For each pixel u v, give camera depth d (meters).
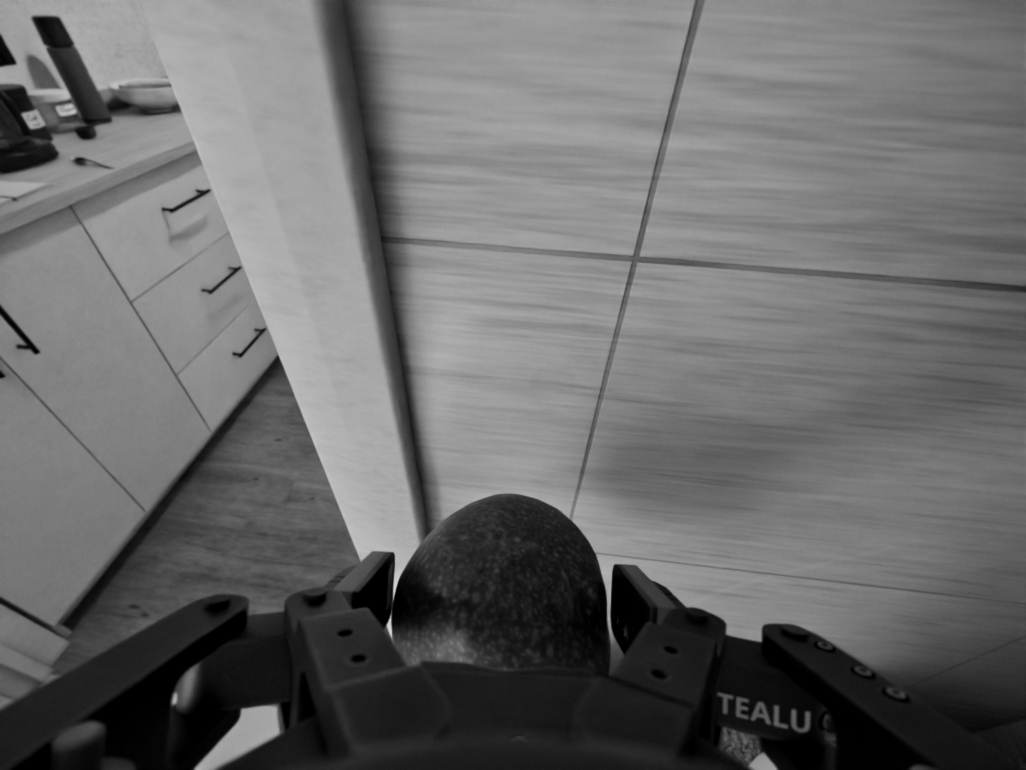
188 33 0.112
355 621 0.078
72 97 1.384
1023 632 0.297
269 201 0.138
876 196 0.131
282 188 0.135
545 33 0.114
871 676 0.078
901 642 0.327
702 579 0.296
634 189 0.137
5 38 1.279
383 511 0.256
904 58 0.110
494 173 0.138
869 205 0.133
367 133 0.134
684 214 0.140
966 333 0.157
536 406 0.204
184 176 1.347
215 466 1.565
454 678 0.073
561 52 0.116
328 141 0.124
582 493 0.246
